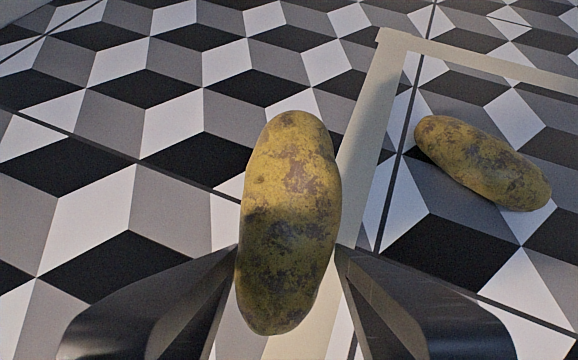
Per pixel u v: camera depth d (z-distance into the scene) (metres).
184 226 0.199
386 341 0.101
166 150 0.233
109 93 0.264
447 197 0.224
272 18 0.349
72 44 0.300
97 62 0.287
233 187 0.218
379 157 0.242
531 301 0.185
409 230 0.207
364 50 0.324
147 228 0.196
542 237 0.210
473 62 0.323
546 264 0.199
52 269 0.178
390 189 0.225
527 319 0.179
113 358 0.063
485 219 0.215
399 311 0.076
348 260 0.119
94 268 0.180
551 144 0.261
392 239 0.202
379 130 0.258
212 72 0.288
